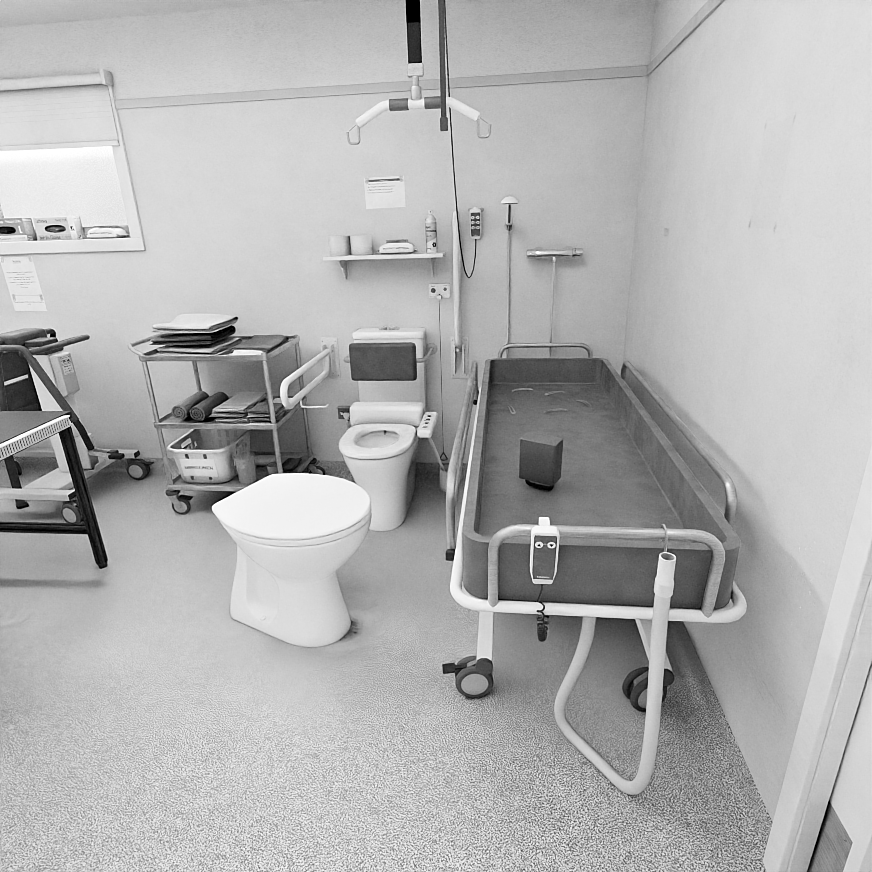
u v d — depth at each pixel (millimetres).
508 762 1629
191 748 1707
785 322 1313
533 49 2617
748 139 1524
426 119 2771
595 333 3043
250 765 1646
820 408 1164
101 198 3227
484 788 1557
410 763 1636
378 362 2894
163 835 1464
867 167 1022
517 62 2642
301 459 3359
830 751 1136
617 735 1702
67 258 3237
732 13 1641
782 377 1324
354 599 2360
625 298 2961
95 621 2280
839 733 1118
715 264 1751
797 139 1268
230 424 2862
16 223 3225
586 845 1407
